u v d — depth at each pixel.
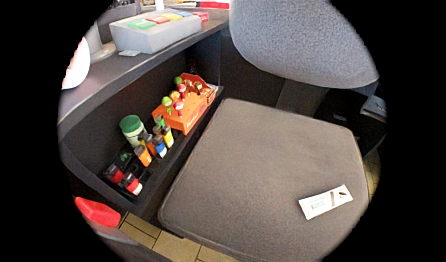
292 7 0.282
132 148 0.370
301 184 0.281
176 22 0.238
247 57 0.402
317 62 0.336
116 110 0.329
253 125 0.397
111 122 0.324
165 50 0.216
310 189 0.273
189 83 0.429
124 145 0.375
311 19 0.283
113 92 0.153
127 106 0.359
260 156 0.326
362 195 0.260
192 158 0.327
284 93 0.494
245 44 0.376
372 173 0.930
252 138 0.364
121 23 0.193
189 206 0.249
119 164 0.318
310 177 0.293
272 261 0.200
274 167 0.307
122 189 0.263
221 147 0.342
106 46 0.218
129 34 0.190
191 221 0.234
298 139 0.372
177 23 0.235
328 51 0.310
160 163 0.312
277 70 0.392
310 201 0.237
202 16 0.377
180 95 0.463
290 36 0.321
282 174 0.295
